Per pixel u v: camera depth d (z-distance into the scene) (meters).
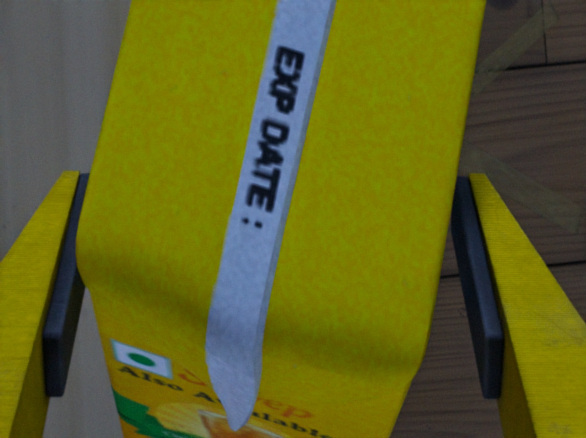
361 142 0.158
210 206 0.154
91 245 0.154
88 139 0.372
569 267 1.267
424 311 0.154
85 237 0.154
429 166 0.158
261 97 0.157
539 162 1.273
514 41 1.281
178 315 0.152
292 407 0.180
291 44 0.159
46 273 0.156
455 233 0.176
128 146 0.156
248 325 0.150
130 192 0.155
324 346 0.153
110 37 0.374
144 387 0.193
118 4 0.375
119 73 0.159
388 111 0.159
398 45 0.161
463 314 1.259
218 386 0.159
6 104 0.371
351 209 0.156
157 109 0.157
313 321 0.152
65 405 0.366
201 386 0.184
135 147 0.156
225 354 0.152
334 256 0.154
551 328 0.147
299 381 0.157
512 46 1.280
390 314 0.153
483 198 0.172
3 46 0.372
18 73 0.372
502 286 0.155
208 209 0.154
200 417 0.197
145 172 0.155
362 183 0.156
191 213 0.154
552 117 1.277
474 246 0.164
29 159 0.370
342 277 0.154
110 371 0.192
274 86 0.158
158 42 0.160
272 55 0.159
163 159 0.156
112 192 0.155
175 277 0.152
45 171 0.370
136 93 0.158
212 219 0.154
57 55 0.373
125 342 0.177
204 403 0.191
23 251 0.160
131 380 0.192
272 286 0.153
